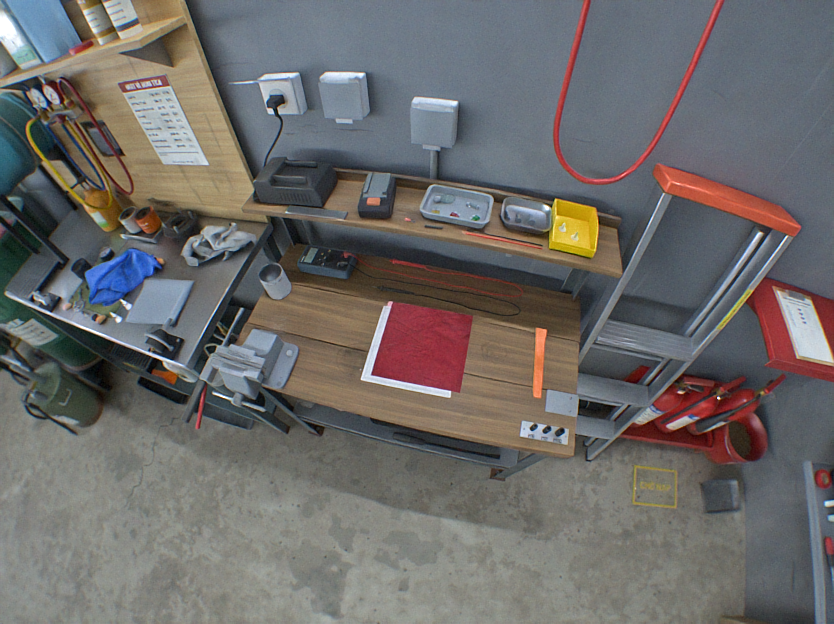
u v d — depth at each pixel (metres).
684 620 1.090
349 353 0.917
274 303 0.997
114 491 1.359
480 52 0.565
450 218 0.762
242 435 1.559
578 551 1.298
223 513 1.363
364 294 1.012
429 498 1.437
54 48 0.494
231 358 0.768
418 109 0.663
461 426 0.820
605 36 0.478
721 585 1.147
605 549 1.294
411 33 0.558
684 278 0.906
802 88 0.405
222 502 1.388
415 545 1.332
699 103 0.514
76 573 1.121
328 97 0.671
